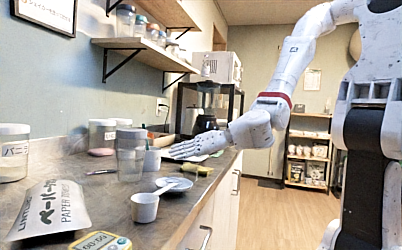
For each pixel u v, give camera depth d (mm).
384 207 769
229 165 1061
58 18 868
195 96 2576
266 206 2841
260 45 3860
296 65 777
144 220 463
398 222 800
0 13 703
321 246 879
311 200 3137
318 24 869
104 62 1138
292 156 3487
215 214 891
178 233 461
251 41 3898
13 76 743
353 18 911
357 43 3086
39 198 418
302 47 802
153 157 811
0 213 469
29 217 384
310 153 3691
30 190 468
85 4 999
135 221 467
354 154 829
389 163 774
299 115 3722
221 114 2717
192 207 553
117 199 570
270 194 3263
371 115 770
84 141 1042
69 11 912
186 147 733
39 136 845
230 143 690
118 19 1219
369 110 790
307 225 2420
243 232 2201
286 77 753
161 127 1781
